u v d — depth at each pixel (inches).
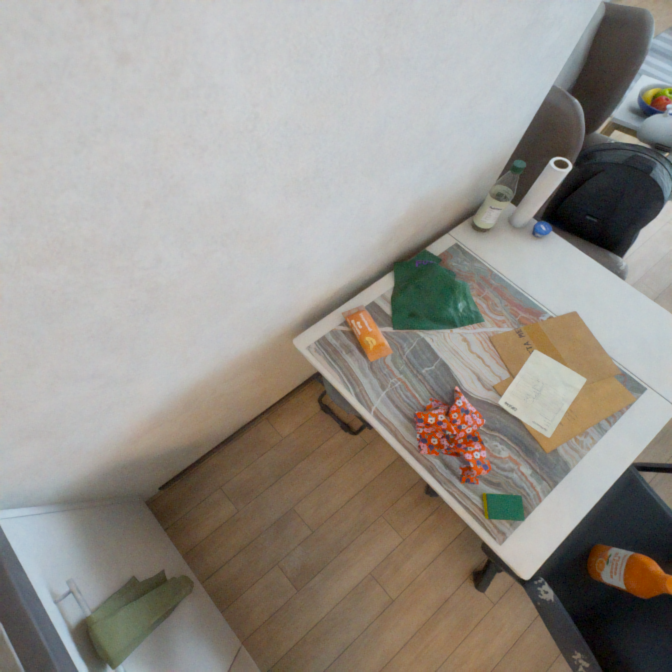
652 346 42.24
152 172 16.68
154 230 19.26
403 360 40.74
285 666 52.07
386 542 58.67
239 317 32.55
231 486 61.40
